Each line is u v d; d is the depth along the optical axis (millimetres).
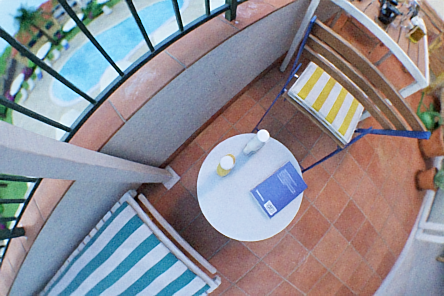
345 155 1046
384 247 874
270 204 537
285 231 946
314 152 1052
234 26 515
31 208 375
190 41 498
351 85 424
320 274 867
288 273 881
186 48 491
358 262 866
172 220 967
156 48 408
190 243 936
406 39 428
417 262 789
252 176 580
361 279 828
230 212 554
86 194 517
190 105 702
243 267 900
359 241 904
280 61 1208
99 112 447
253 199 563
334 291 825
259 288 863
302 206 978
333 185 1002
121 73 380
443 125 786
